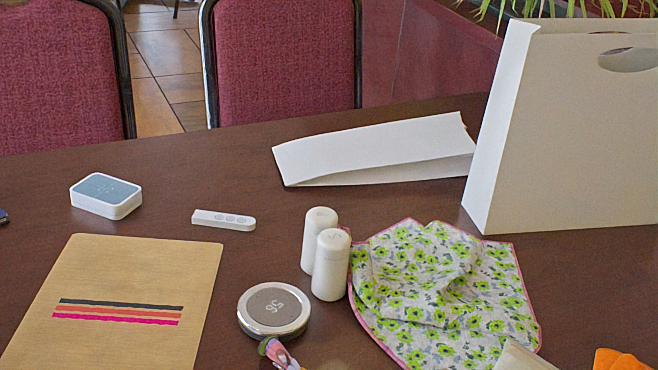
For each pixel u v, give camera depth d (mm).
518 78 880
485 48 1462
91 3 1297
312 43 1504
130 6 3957
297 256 881
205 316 773
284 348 713
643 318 832
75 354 713
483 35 1415
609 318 827
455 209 1007
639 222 1006
